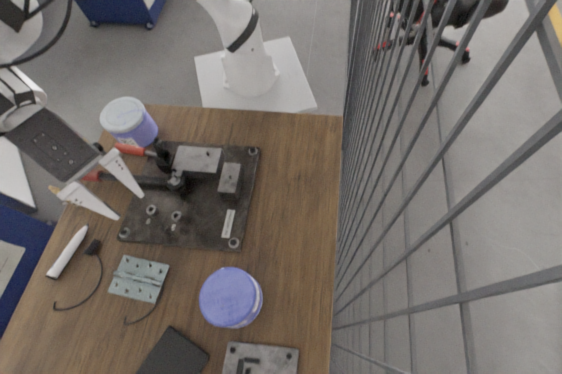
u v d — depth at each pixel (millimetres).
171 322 541
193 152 647
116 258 596
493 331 1233
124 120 651
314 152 693
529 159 1586
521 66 1884
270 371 494
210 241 593
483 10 167
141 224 613
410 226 1442
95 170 636
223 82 941
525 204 1475
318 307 545
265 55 864
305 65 1942
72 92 1895
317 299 551
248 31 748
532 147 116
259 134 720
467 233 1418
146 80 1923
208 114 752
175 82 1908
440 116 226
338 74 1898
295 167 677
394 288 1318
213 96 929
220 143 712
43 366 516
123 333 535
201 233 601
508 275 1329
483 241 1399
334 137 710
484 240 1401
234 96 927
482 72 1870
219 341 525
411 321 256
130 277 568
